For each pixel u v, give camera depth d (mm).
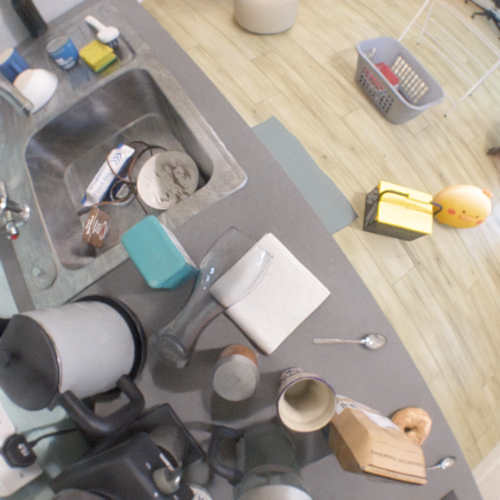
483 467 1092
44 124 551
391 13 1848
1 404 268
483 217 1226
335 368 458
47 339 255
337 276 490
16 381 237
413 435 409
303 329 472
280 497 242
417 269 1409
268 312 469
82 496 221
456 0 2037
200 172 703
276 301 473
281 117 1576
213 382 352
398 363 459
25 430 303
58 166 673
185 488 289
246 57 1674
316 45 1712
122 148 694
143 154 718
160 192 685
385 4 1878
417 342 1332
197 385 451
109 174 658
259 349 465
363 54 1379
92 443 420
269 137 1540
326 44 1717
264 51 1688
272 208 513
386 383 452
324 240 502
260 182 522
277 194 518
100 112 637
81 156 715
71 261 532
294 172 1499
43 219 506
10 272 482
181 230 503
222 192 514
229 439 432
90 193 641
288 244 500
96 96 588
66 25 631
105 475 236
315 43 1716
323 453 426
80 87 577
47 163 628
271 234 500
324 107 1597
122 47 603
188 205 510
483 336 1331
